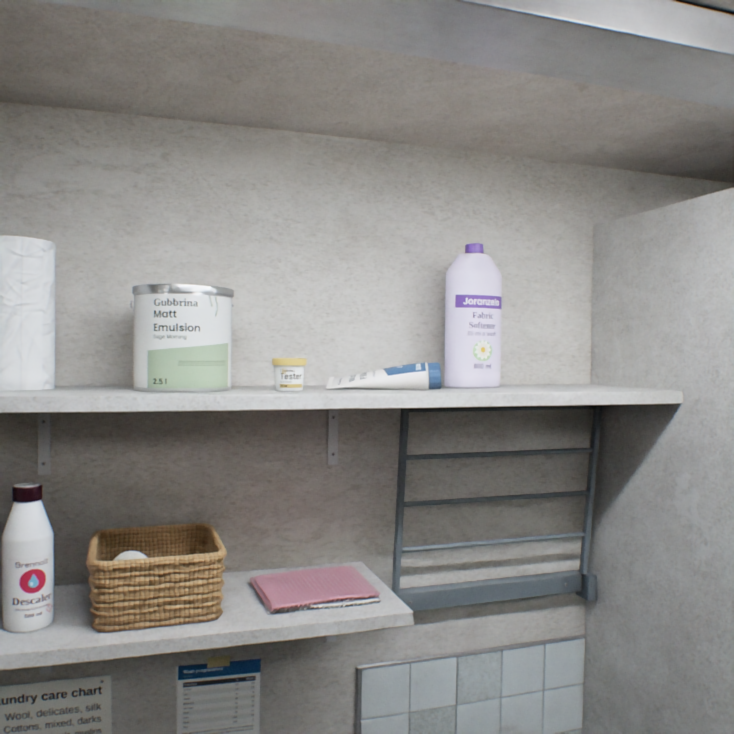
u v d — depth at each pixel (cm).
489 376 123.6
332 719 129.3
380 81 101.4
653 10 51.2
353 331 129.3
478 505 138.1
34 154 111.8
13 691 111.6
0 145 110.2
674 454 121.9
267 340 124.3
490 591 135.9
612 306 138.8
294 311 125.8
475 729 137.9
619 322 136.7
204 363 101.4
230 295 106.0
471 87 103.2
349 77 100.0
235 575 120.9
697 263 117.1
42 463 112.3
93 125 114.5
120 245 116.3
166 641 93.6
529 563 142.0
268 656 125.3
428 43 52.8
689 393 118.6
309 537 127.4
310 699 127.9
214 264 121.2
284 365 105.1
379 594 108.8
